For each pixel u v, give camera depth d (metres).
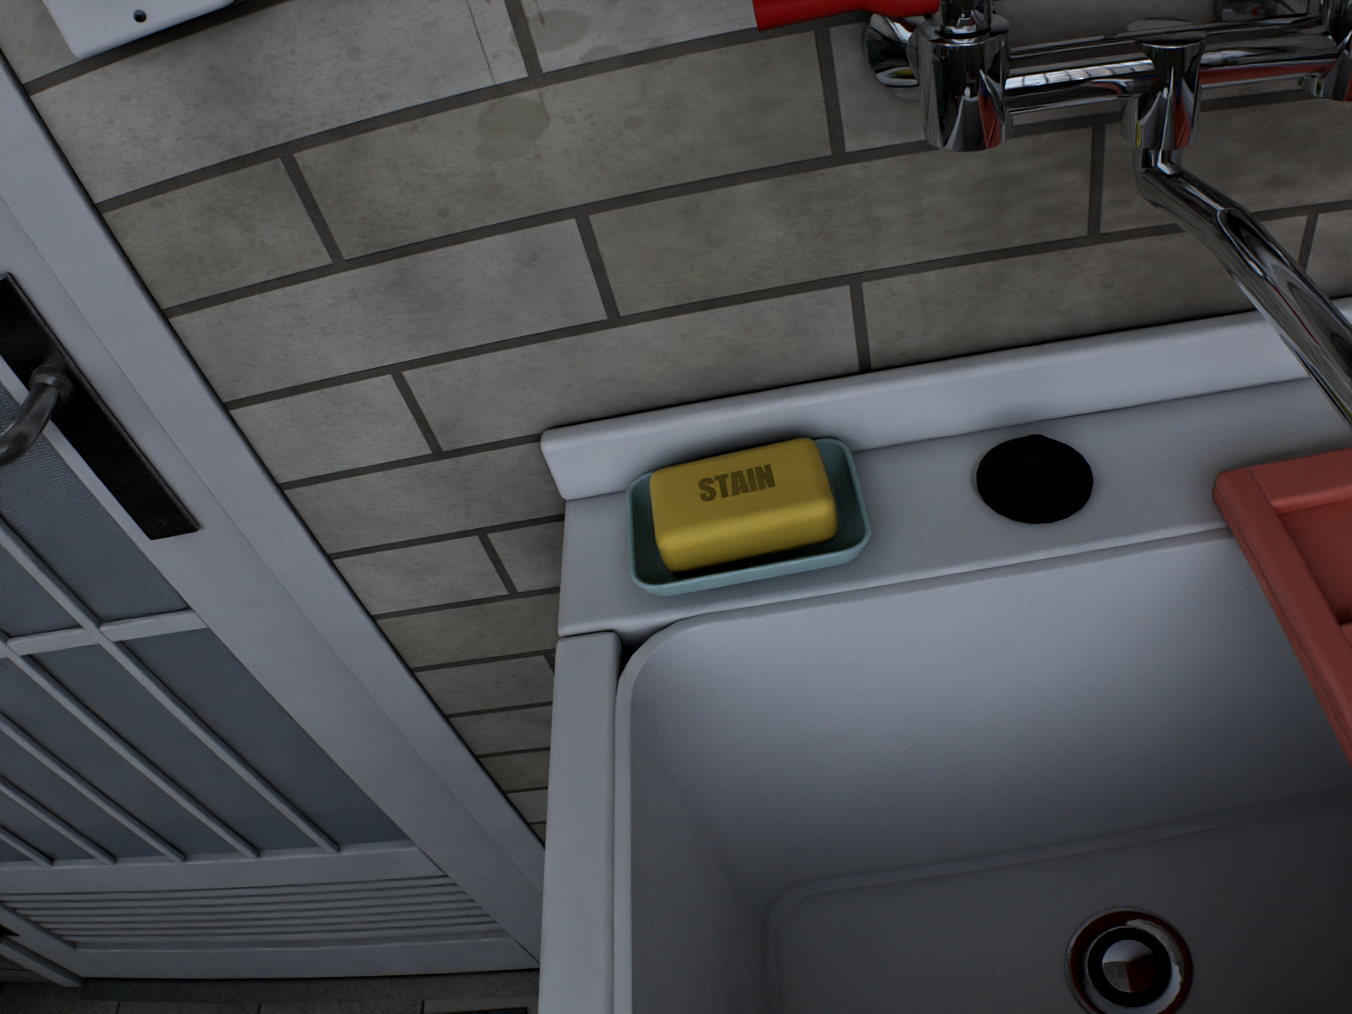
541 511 0.576
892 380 0.492
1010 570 0.456
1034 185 0.427
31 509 0.588
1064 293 0.471
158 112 0.386
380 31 0.368
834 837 0.623
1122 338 0.478
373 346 0.484
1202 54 0.314
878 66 0.377
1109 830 0.635
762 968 0.624
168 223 0.426
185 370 0.484
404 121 0.398
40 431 0.472
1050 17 0.369
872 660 0.494
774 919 0.658
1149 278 0.464
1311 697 0.535
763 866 0.631
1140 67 0.318
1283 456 0.461
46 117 0.382
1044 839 0.638
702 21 0.372
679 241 0.447
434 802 0.859
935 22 0.316
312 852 0.951
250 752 0.815
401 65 0.380
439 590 0.627
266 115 0.391
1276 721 0.551
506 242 0.444
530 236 0.442
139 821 0.919
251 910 1.098
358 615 0.637
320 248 0.441
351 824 0.916
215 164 0.406
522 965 1.201
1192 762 0.578
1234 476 0.437
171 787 0.846
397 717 0.730
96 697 0.751
